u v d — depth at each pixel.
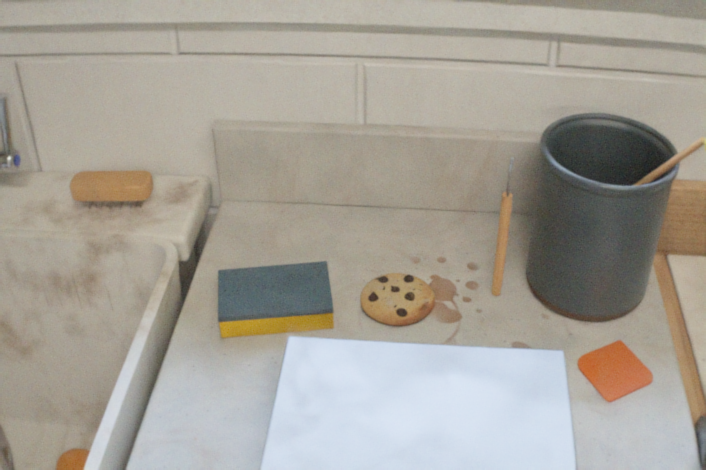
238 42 0.888
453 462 0.621
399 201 0.970
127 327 0.968
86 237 0.901
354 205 0.980
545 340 0.807
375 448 0.632
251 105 0.934
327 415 0.658
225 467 0.694
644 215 0.744
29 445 1.055
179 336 0.817
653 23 0.813
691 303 0.903
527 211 0.962
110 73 0.923
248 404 0.749
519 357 0.705
